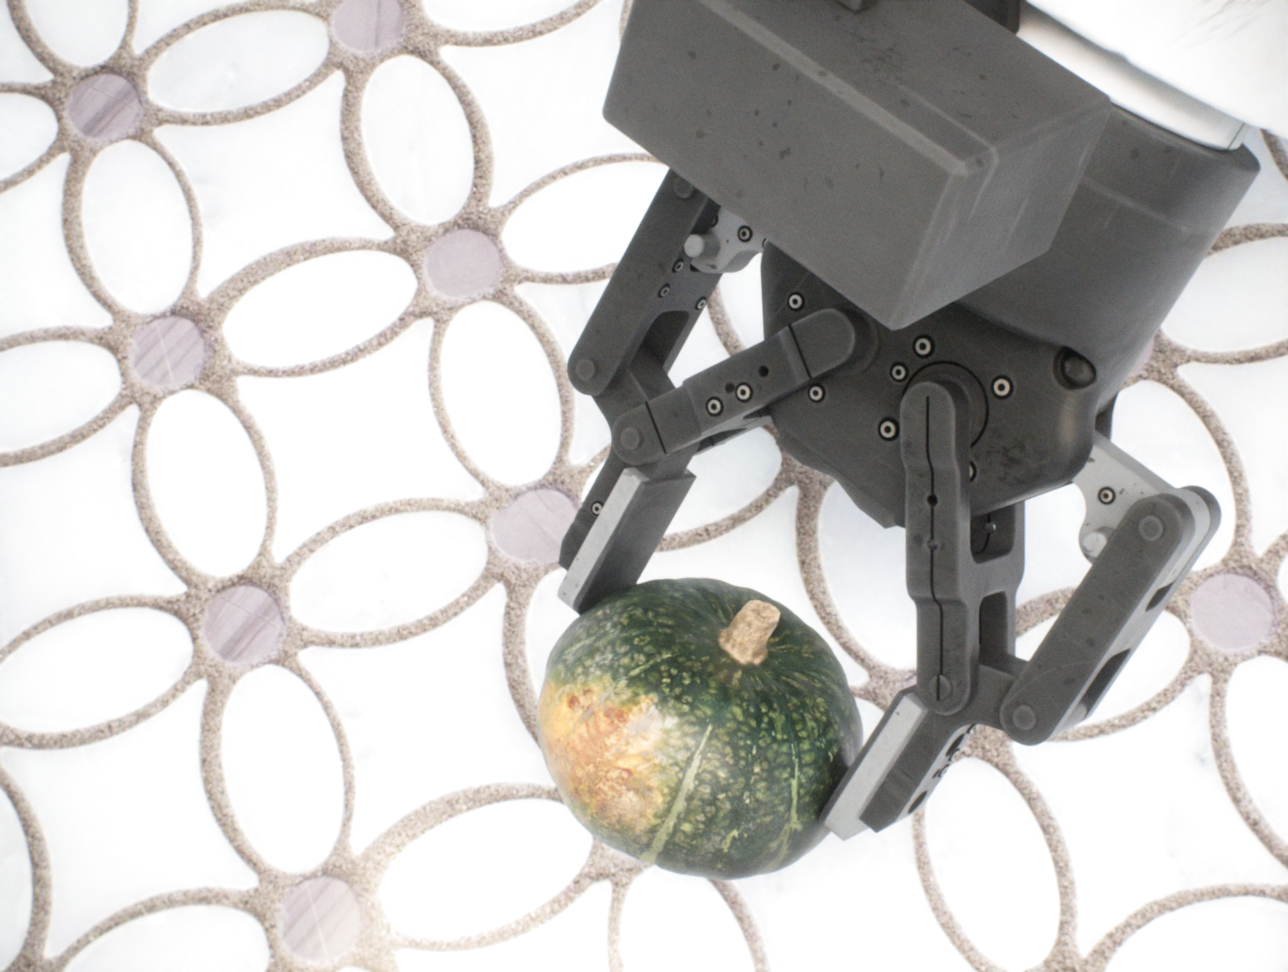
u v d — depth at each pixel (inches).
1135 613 16.60
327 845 21.57
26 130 24.40
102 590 22.53
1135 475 16.72
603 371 18.78
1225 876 21.24
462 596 22.41
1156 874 21.26
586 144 24.15
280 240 23.85
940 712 17.41
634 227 23.79
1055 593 22.26
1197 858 21.31
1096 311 16.15
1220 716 21.78
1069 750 21.70
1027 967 20.99
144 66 24.64
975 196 12.79
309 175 24.11
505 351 23.33
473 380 23.23
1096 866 21.31
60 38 24.79
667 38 13.48
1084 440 16.78
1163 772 21.60
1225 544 22.39
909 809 18.20
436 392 23.19
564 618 22.30
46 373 23.38
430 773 21.79
